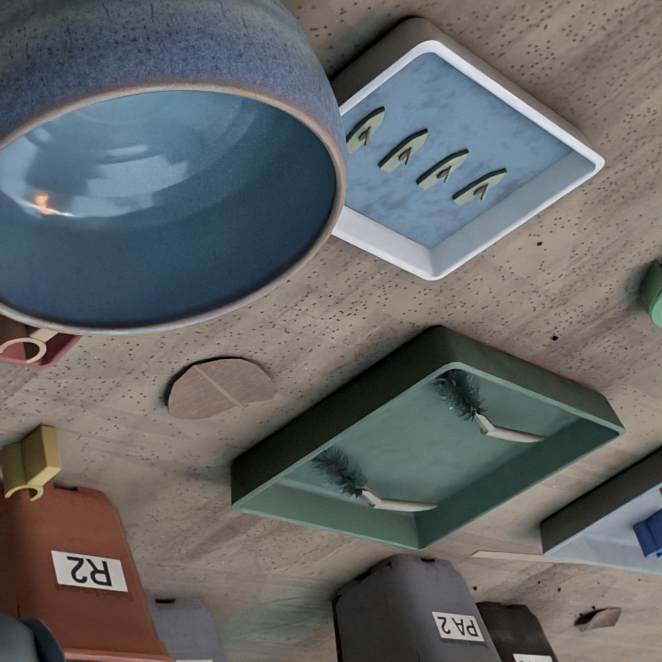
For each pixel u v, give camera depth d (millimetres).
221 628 905
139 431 662
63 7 375
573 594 1028
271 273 458
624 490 848
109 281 468
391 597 861
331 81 485
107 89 363
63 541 658
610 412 743
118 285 468
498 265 620
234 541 797
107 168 467
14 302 437
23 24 376
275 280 455
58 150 455
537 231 605
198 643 828
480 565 931
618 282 660
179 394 634
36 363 556
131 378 621
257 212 470
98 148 461
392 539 794
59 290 457
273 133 461
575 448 760
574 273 643
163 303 467
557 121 523
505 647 969
